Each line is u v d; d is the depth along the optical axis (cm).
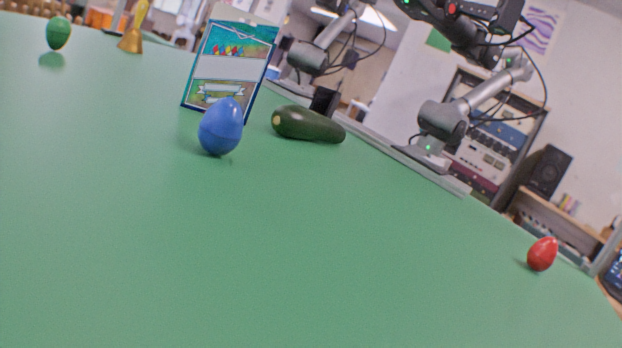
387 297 19.6
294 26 938.1
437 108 67.3
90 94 29.7
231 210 21.7
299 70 88.4
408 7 49.6
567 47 158.5
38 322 8.4
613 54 140.2
